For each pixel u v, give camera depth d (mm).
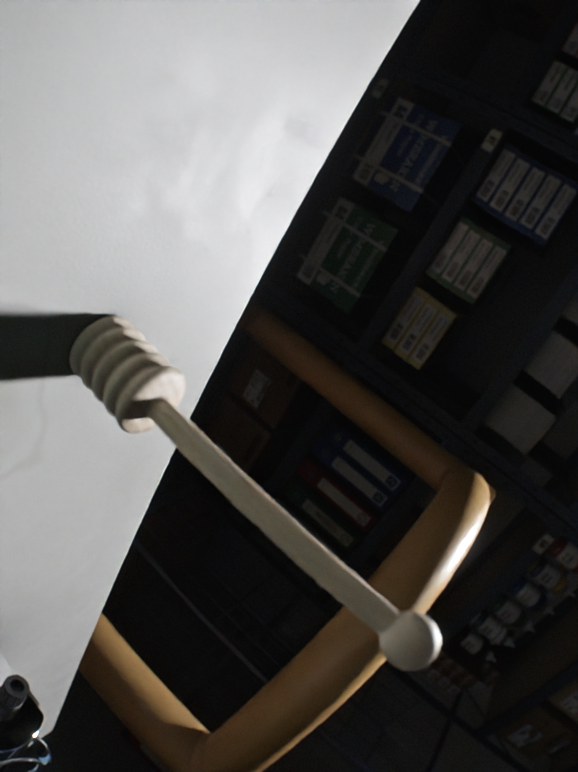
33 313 97
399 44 1297
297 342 1077
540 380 1265
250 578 2508
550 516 1251
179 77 86
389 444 983
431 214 1545
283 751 466
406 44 1286
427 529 561
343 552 1688
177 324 142
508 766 1858
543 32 1354
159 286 125
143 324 130
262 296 1650
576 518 1214
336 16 104
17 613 169
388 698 2162
